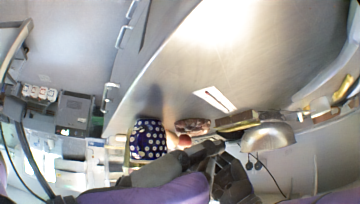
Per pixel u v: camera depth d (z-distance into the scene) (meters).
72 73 1.476
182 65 0.106
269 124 0.385
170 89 0.150
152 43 0.100
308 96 0.173
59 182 1.345
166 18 0.085
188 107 0.217
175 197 0.119
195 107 0.218
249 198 0.210
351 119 0.154
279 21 0.051
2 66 0.281
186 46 0.084
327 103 0.155
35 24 0.544
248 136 0.428
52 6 0.494
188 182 0.139
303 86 0.133
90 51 1.152
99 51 1.181
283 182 0.437
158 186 0.126
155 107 0.212
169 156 0.169
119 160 2.724
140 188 0.119
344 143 0.175
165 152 0.260
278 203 0.124
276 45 0.072
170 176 0.140
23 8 0.293
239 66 0.105
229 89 0.152
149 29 0.164
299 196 0.313
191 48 0.086
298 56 0.077
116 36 1.028
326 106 0.155
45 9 0.477
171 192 0.122
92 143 2.006
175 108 0.220
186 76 0.123
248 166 0.605
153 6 0.189
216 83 0.137
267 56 0.087
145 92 0.155
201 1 0.052
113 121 0.316
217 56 0.094
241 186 0.249
